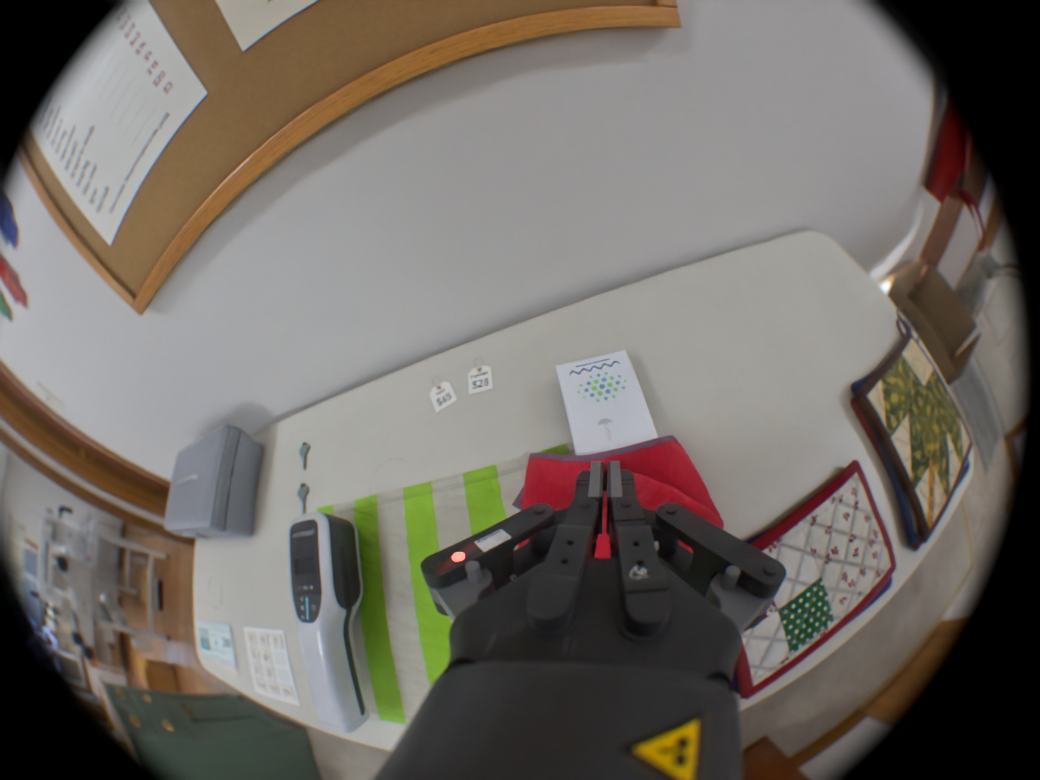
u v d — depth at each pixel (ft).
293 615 0.809
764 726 0.858
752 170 0.797
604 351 1.027
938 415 0.308
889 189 0.694
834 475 0.529
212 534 0.963
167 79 0.213
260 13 0.221
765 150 0.717
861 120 0.428
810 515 0.491
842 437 0.563
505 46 0.487
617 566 0.276
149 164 0.361
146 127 0.274
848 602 0.299
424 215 0.846
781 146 0.688
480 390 1.102
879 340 0.605
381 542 0.897
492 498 0.877
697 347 0.914
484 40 0.439
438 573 0.298
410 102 0.572
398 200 0.788
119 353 0.788
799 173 0.776
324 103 0.477
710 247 1.107
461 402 1.104
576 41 0.480
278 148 0.523
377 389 1.281
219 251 0.713
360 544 0.912
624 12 0.371
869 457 0.483
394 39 0.407
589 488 0.438
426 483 0.969
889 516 0.355
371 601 0.787
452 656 0.198
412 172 0.731
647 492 0.566
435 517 0.896
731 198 0.907
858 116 0.420
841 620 0.283
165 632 3.131
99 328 0.637
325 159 0.631
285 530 1.035
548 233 0.976
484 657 0.192
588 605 0.234
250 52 0.298
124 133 0.232
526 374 1.080
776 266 0.951
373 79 0.467
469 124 0.652
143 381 0.975
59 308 0.411
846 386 0.621
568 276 1.140
